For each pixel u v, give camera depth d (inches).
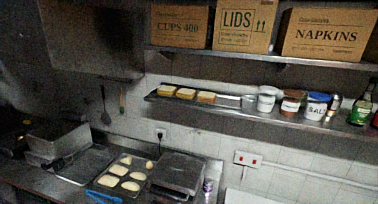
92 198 47.02
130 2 48.83
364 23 28.86
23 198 63.98
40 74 69.39
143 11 48.59
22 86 75.23
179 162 50.31
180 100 45.07
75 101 68.62
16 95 78.61
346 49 30.67
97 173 54.80
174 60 50.71
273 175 53.65
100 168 55.27
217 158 57.69
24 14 26.33
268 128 49.16
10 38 28.92
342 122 38.12
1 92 81.25
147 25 49.60
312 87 42.49
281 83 44.25
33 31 26.93
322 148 46.61
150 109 59.12
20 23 27.17
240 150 54.15
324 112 37.27
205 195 49.30
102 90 59.31
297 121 37.60
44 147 53.54
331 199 50.66
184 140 59.24
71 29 30.19
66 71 64.72
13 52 29.83
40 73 69.20
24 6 25.82
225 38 35.92
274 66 43.42
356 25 29.22
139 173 54.55
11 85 77.26
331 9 29.38
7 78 76.45
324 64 31.65
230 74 47.28
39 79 70.55
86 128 62.81
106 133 68.33
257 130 50.33
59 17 27.99
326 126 36.20
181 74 51.52
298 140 47.79
